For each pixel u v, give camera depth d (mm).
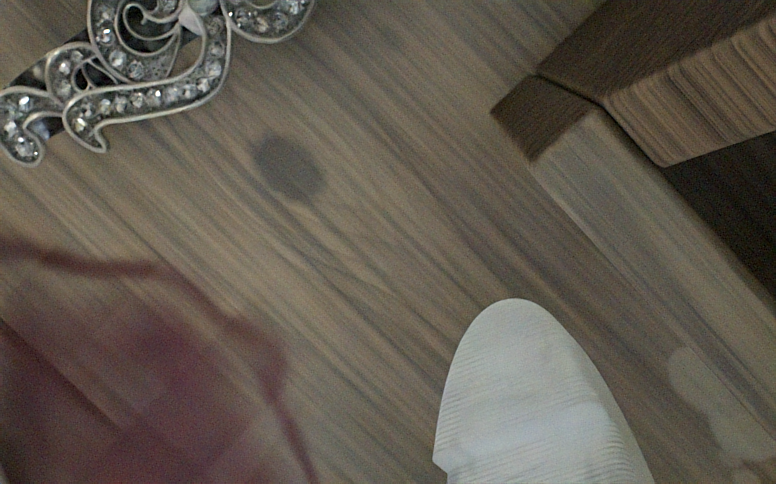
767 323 183
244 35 250
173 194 277
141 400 282
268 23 250
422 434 284
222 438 283
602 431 90
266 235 278
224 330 281
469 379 95
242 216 277
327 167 276
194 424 282
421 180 276
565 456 91
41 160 258
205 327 281
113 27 251
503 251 278
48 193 277
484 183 276
